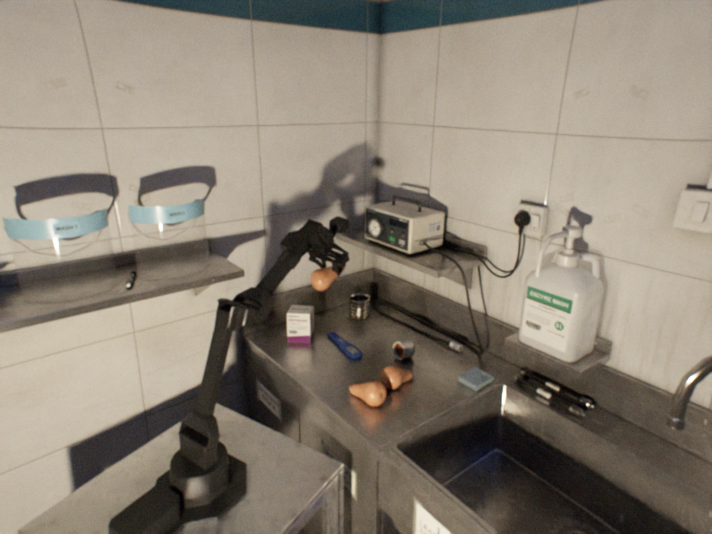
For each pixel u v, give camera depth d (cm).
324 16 163.5
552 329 129.0
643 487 120.6
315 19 161.8
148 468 122.8
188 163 147.8
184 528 106.7
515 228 145.5
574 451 132.5
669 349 122.6
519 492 137.3
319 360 158.5
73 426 147.8
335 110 175.3
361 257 201.5
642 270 123.5
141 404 158.6
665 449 123.7
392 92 179.8
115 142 134.6
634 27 116.0
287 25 156.3
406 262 156.7
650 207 119.5
